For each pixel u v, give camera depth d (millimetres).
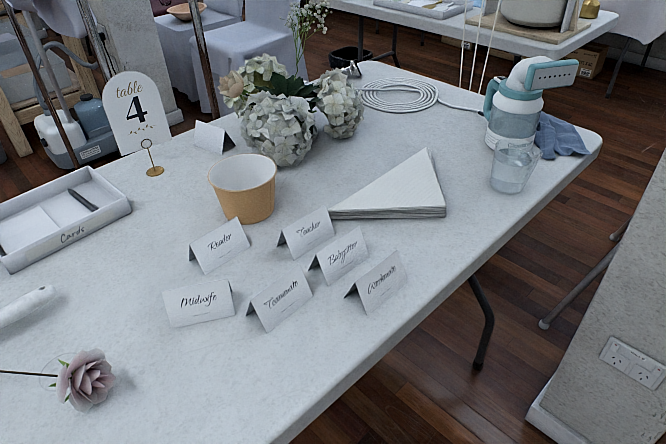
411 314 611
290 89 964
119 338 593
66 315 626
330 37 3839
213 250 685
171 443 484
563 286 1605
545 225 1865
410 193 781
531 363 1372
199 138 972
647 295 828
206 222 776
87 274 688
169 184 870
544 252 1743
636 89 2865
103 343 588
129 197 841
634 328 879
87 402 516
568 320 1490
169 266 696
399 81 1203
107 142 2331
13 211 800
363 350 568
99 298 649
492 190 819
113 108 797
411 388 1324
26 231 756
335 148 953
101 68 1123
